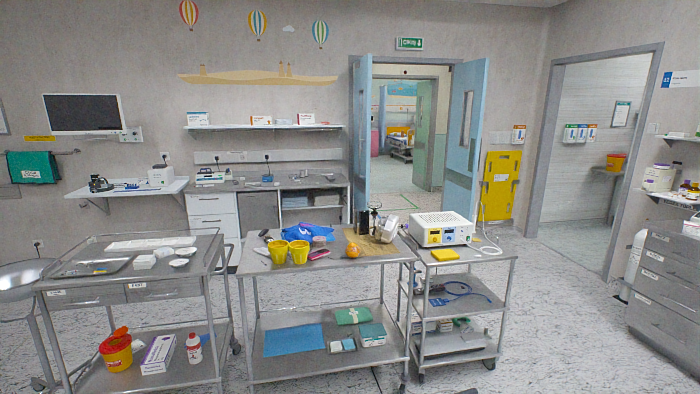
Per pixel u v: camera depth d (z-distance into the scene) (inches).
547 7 143.57
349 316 84.84
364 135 122.75
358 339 78.76
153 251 66.92
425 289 70.61
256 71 127.81
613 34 116.62
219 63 124.53
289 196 135.38
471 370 83.14
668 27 99.91
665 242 83.50
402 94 414.39
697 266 77.12
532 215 162.04
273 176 132.12
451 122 147.96
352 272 131.25
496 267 135.60
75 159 123.62
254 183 124.54
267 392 76.63
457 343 80.34
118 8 113.73
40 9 109.57
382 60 135.88
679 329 81.40
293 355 73.69
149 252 68.33
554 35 141.87
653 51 106.78
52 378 71.17
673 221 87.44
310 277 127.38
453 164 148.15
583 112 162.09
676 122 99.17
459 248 76.25
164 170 119.82
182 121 127.41
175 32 119.00
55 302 56.94
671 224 85.25
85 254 67.32
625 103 165.27
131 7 114.39
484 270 133.13
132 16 115.15
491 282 124.19
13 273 67.90
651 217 107.44
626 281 110.80
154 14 116.27
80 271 60.36
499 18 141.14
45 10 109.91
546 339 94.16
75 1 110.85
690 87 95.28
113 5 113.23
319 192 141.67
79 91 118.03
